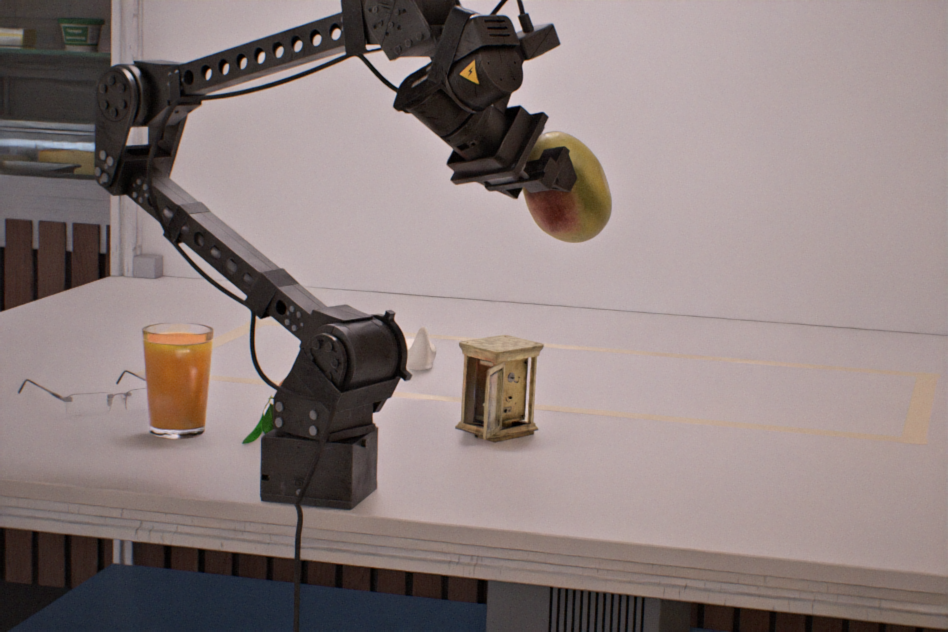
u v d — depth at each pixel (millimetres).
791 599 1911
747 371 2778
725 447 2329
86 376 2589
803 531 1990
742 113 3139
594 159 1968
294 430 2018
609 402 2547
